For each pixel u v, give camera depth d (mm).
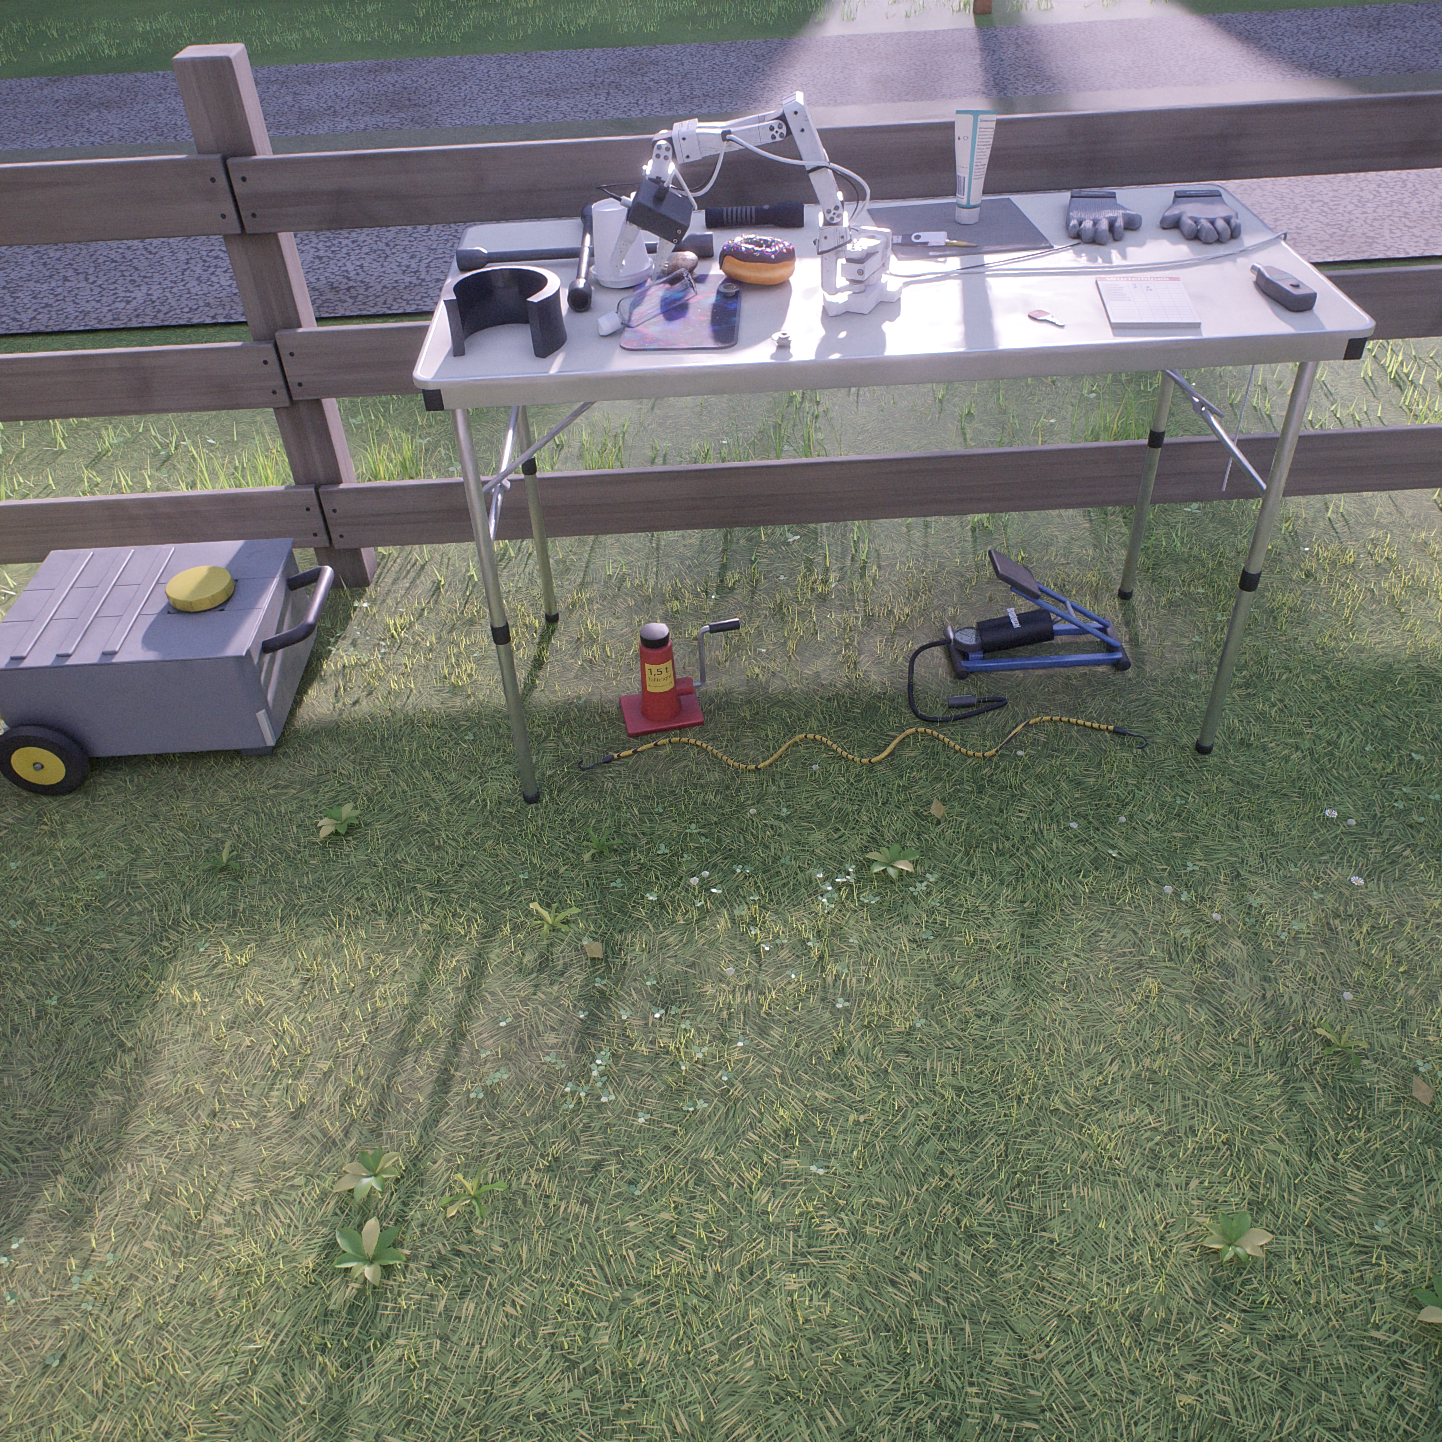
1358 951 1670
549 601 2306
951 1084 1539
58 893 1833
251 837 1924
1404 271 2111
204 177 1943
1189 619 2262
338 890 1833
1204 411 1902
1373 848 1812
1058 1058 1561
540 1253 1394
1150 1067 1546
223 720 1977
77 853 1915
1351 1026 1568
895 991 1651
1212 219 1749
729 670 2202
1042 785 1943
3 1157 1516
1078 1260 1363
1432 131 1969
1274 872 1785
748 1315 1332
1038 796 1924
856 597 2360
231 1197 1462
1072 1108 1506
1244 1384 1259
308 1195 1460
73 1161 1508
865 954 1700
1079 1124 1489
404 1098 1556
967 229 1804
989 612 2305
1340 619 2243
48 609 2005
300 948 1750
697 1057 1584
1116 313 1534
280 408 2215
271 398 2178
